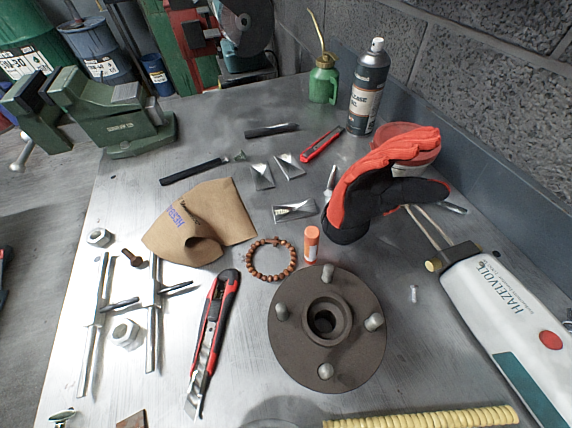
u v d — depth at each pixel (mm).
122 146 541
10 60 1837
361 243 385
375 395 266
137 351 306
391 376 276
